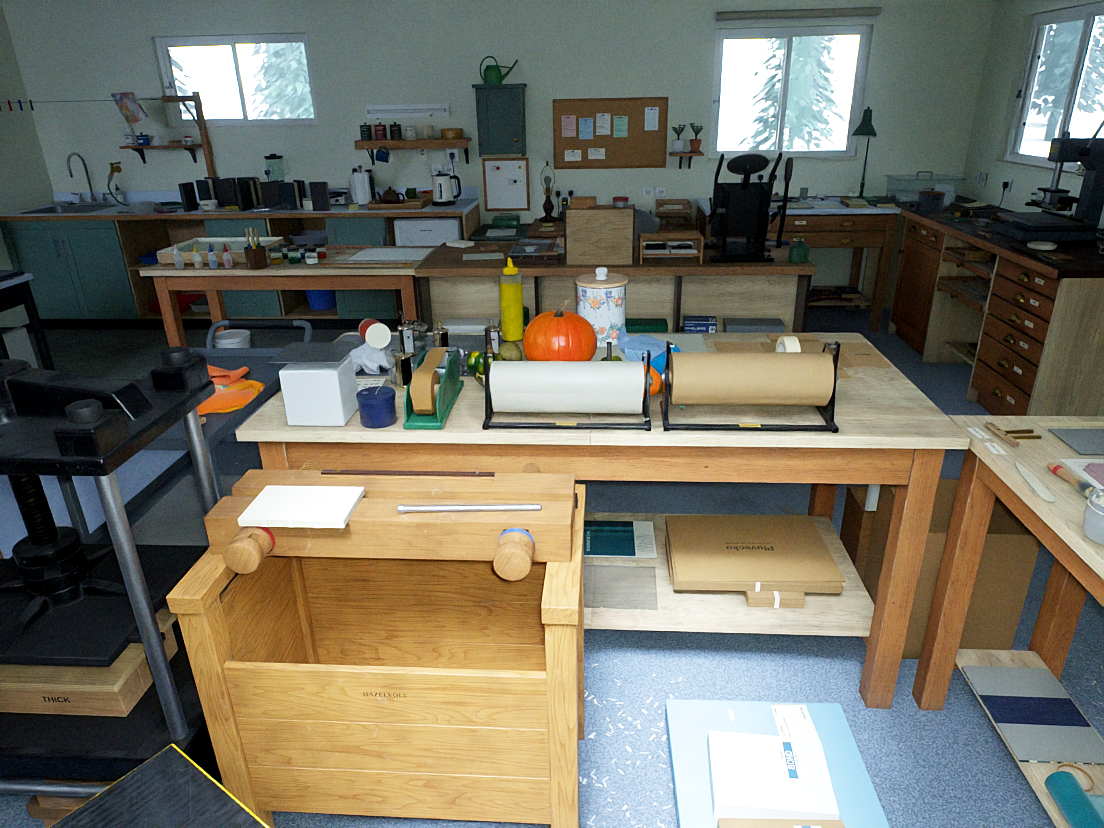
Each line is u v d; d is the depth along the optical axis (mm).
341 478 1681
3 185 5611
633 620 2198
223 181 5659
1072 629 1998
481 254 3902
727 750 1852
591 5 5320
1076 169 4326
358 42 5519
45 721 1644
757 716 2018
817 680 2260
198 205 5798
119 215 5444
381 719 1563
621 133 5632
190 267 3860
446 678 1506
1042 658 2042
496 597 1931
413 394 1850
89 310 5809
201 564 1542
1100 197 3936
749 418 1895
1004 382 3830
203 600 1451
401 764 1612
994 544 2154
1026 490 1538
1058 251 3693
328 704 1556
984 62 5296
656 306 3821
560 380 1838
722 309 3804
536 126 5668
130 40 5620
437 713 1545
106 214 5475
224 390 2270
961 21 5205
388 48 5522
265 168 5919
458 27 5434
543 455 1905
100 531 2177
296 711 1570
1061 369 3509
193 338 5655
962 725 2090
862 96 5481
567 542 1502
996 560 2175
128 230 5662
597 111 5582
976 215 4744
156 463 3709
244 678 1543
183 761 1245
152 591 1656
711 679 2273
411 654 2027
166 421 1468
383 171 5877
